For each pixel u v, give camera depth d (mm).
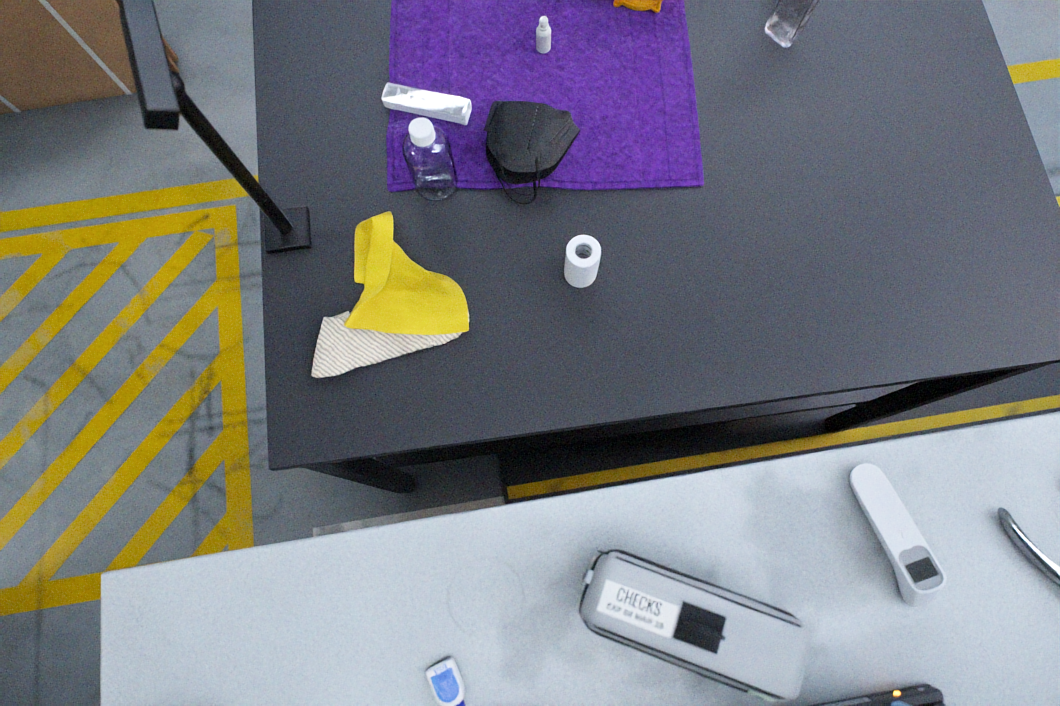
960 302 897
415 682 680
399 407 861
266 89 984
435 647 689
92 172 1834
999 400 1663
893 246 918
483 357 878
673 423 1421
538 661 685
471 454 1405
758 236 923
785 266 911
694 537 716
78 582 1558
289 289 903
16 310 1731
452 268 911
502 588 703
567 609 698
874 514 693
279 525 1592
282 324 891
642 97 975
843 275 908
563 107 971
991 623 694
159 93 569
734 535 717
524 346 882
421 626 694
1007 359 877
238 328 1717
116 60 1774
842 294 901
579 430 1418
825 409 1657
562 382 870
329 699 676
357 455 846
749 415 1426
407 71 987
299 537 1584
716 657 574
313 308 896
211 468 1626
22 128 1870
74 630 1532
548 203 936
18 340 1711
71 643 1525
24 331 1717
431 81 982
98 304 1735
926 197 938
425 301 888
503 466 1622
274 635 692
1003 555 711
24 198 1814
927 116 971
